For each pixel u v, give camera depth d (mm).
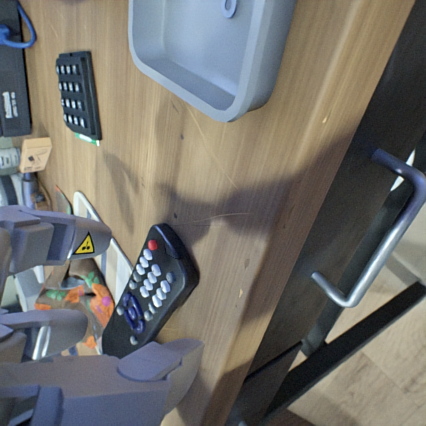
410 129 209
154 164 227
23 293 670
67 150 368
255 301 189
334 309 677
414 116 202
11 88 418
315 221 206
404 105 187
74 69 271
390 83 166
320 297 298
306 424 1468
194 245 211
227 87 154
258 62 120
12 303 829
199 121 179
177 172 207
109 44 238
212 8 151
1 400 99
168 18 177
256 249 166
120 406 113
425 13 150
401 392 1110
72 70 280
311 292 276
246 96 125
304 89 126
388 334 1100
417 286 962
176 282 216
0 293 120
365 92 135
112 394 110
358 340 782
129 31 177
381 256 209
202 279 212
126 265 301
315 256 237
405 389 1096
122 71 233
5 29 369
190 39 167
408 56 162
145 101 218
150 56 180
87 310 419
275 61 128
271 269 178
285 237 166
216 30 152
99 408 109
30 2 354
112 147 274
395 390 1125
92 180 329
